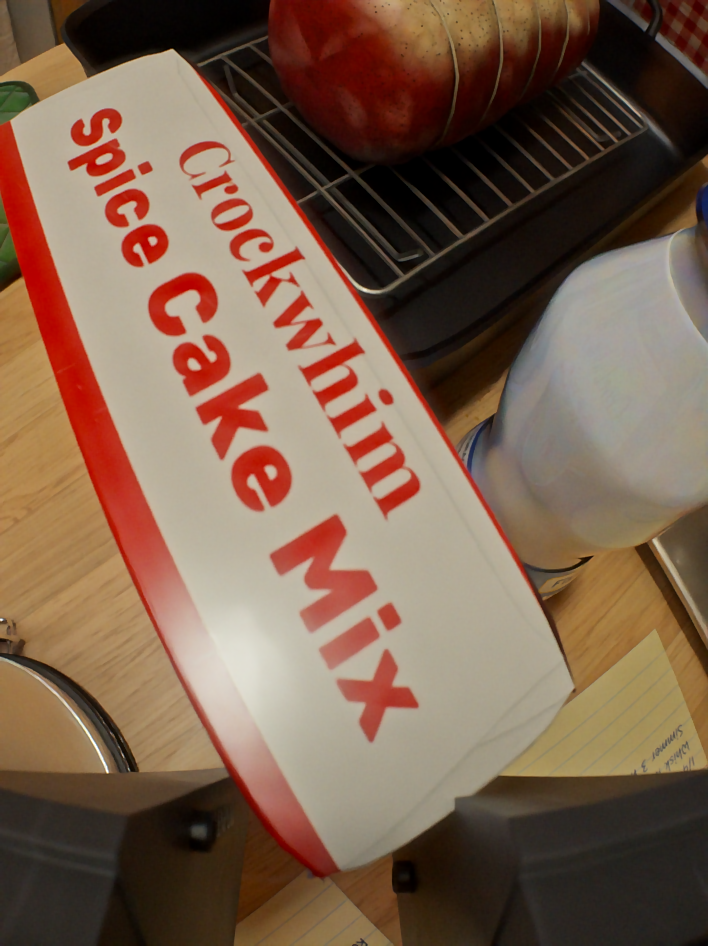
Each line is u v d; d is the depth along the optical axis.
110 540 0.259
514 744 0.066
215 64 0.368
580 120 0.383
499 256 0.327
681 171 0.277
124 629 0.247
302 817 0.061
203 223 0.086
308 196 0.302
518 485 0.161
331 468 0.075
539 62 0.281
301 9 0.250
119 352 0.078
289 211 0.089
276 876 0.217
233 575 0.070
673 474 0.117
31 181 0.087
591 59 0.410
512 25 0.247
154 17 0.325
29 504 0.260
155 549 0.070
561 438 0.134
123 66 0.100
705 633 0.250
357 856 0.061
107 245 0.084
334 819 0.061
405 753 0.064
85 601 0.249
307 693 0.066
